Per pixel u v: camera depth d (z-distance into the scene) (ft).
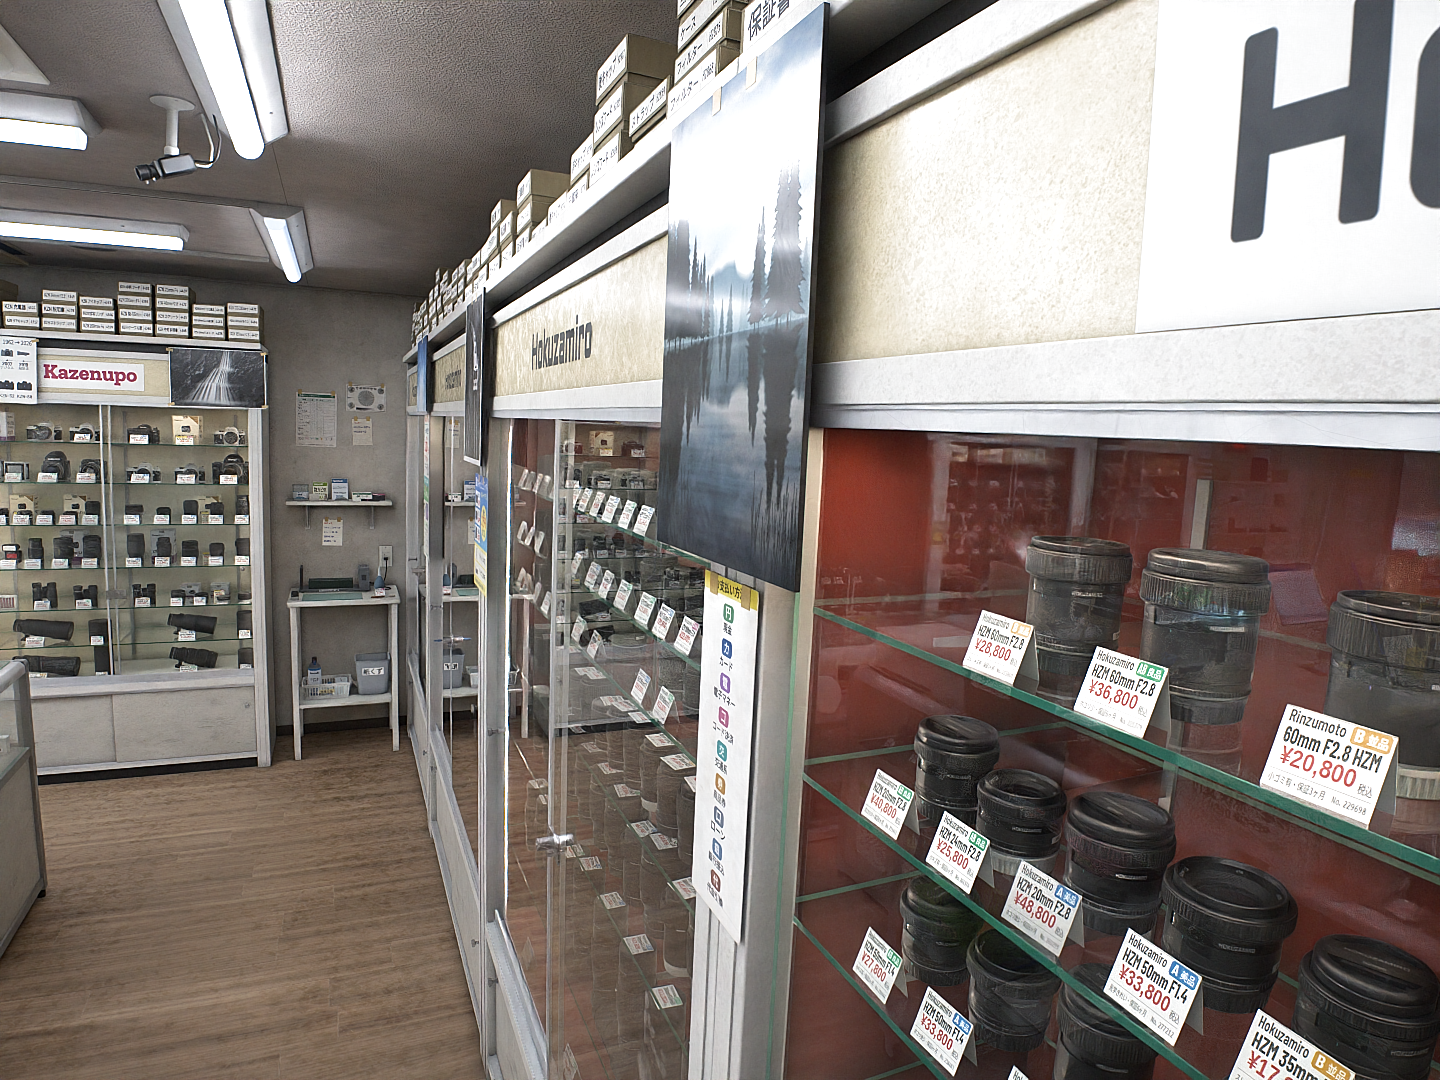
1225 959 1.482
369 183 7.989
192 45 4.684
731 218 2.350
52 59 5.119
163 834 11.568
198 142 6.816
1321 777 1.212
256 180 7.956
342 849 11.542
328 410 15.138
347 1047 7.824
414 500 15.296
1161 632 1.589
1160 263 1.245
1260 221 1.100
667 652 4.048
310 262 12.119
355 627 15.822
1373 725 1.249
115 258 12.330
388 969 9.039
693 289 2.605
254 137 5.983
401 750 15.169
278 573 15.141
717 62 2.646
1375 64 0.958
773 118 2.117
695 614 3.765
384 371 15.454
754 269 2.223
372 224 9.739
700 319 2.557
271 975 8.779
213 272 13.455
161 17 4.565
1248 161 1.112
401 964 9.142
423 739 13.147
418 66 5.234
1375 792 1.145
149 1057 7.450
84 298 12.128
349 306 15.058
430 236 10.307
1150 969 1.496
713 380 2.472
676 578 4.000
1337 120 1.003
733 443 2.351
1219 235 1.156
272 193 8.432
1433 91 0.903
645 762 4.227
